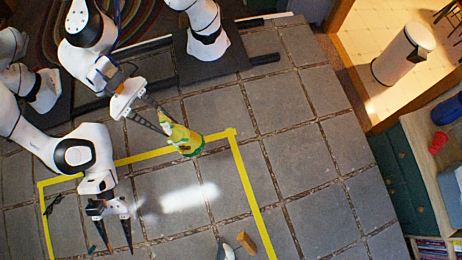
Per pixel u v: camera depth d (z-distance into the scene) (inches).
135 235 26.18
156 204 28.16
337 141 34.96
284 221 29.76
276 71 37.95
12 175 24.60
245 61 36.17
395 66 68.93
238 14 81.45
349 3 69.74
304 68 38.96
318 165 33.20
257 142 33.22
